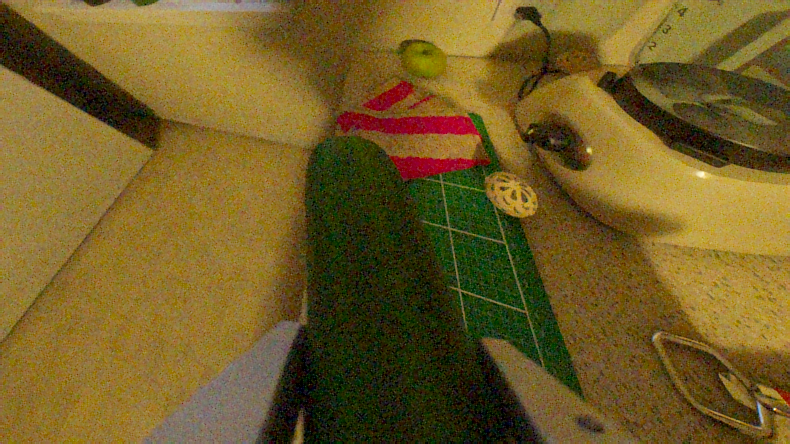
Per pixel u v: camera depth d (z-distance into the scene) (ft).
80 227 3.022
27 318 2.609
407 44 1.685
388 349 0.179
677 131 0.652
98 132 3.219
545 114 0.958
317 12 1.683
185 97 3.633
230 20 1.921
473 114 1.241
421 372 0.169
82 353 2.340
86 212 3.083
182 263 2.800
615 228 0.789
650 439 0.536
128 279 2.754
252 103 3.144
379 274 0.214
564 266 0.768
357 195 0.268
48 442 1.967
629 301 0.693
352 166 0.296
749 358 0.596
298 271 2.593
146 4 2.018
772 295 0.666
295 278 2.551
